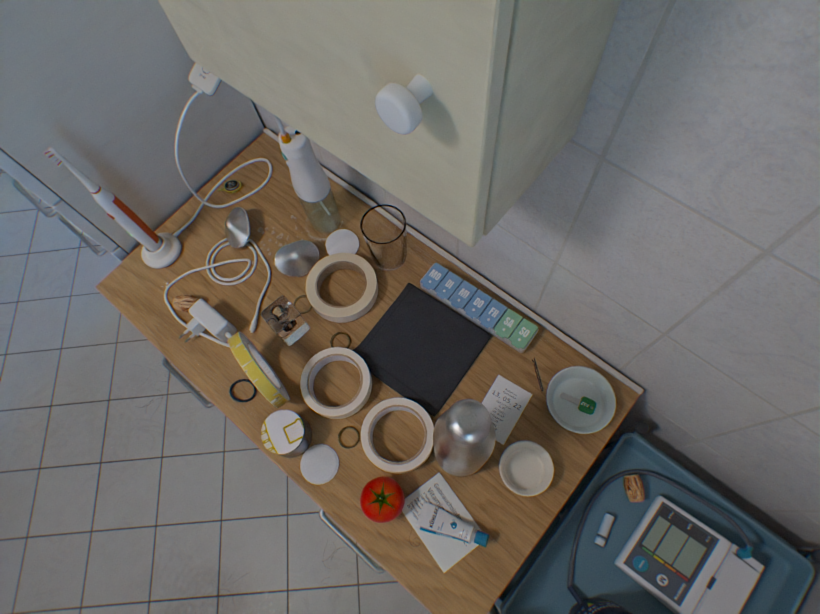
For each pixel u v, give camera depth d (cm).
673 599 68.7
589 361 73.8
